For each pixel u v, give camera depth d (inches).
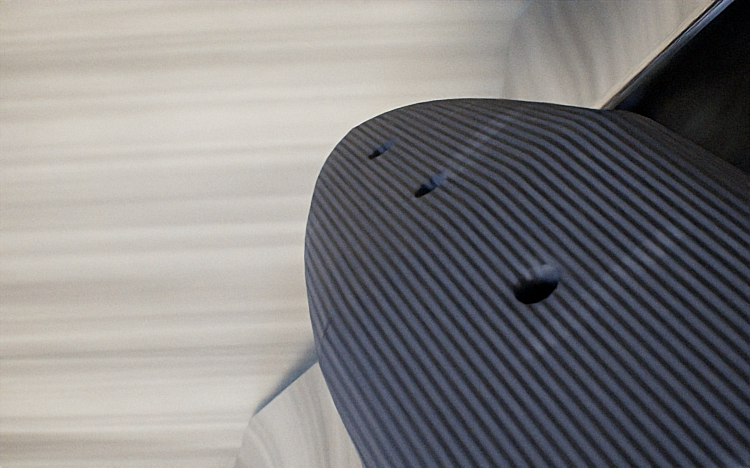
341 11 3.38
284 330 3.78
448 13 3.40
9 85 3.41
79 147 3.50
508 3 3.40
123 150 3.51
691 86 3.22
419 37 3.42
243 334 3.78
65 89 3.43
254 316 3.76
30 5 3.32
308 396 3.38
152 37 3.38
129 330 3.76
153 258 3.66
